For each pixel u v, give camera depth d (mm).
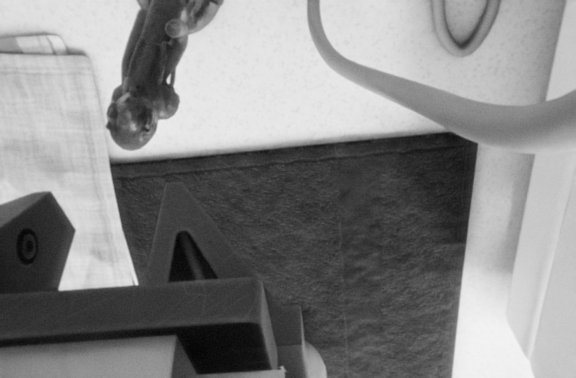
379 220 306
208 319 70
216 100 267
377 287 336
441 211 303
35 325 71
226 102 267
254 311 70
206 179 288
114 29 246
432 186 293
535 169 268
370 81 130
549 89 247
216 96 266
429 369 381
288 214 302
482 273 336
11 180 282
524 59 258
